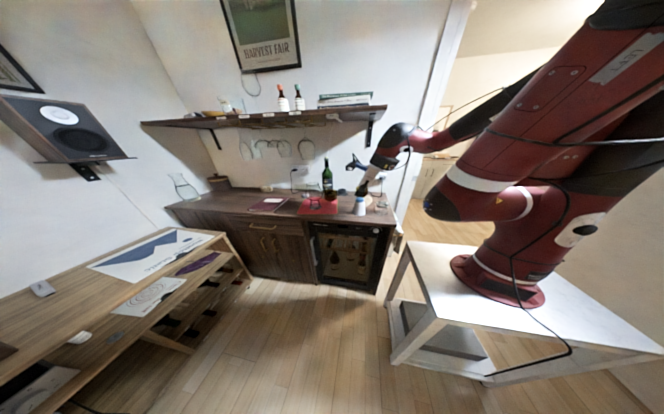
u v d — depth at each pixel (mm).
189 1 687
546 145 190
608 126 237
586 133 177
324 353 789
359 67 708
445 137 442
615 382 672
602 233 758
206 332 827
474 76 1956
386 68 692
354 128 860
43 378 400
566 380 681
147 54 794
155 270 601
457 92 2073
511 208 330
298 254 922
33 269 561
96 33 644
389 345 813
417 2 571
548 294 417
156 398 619
